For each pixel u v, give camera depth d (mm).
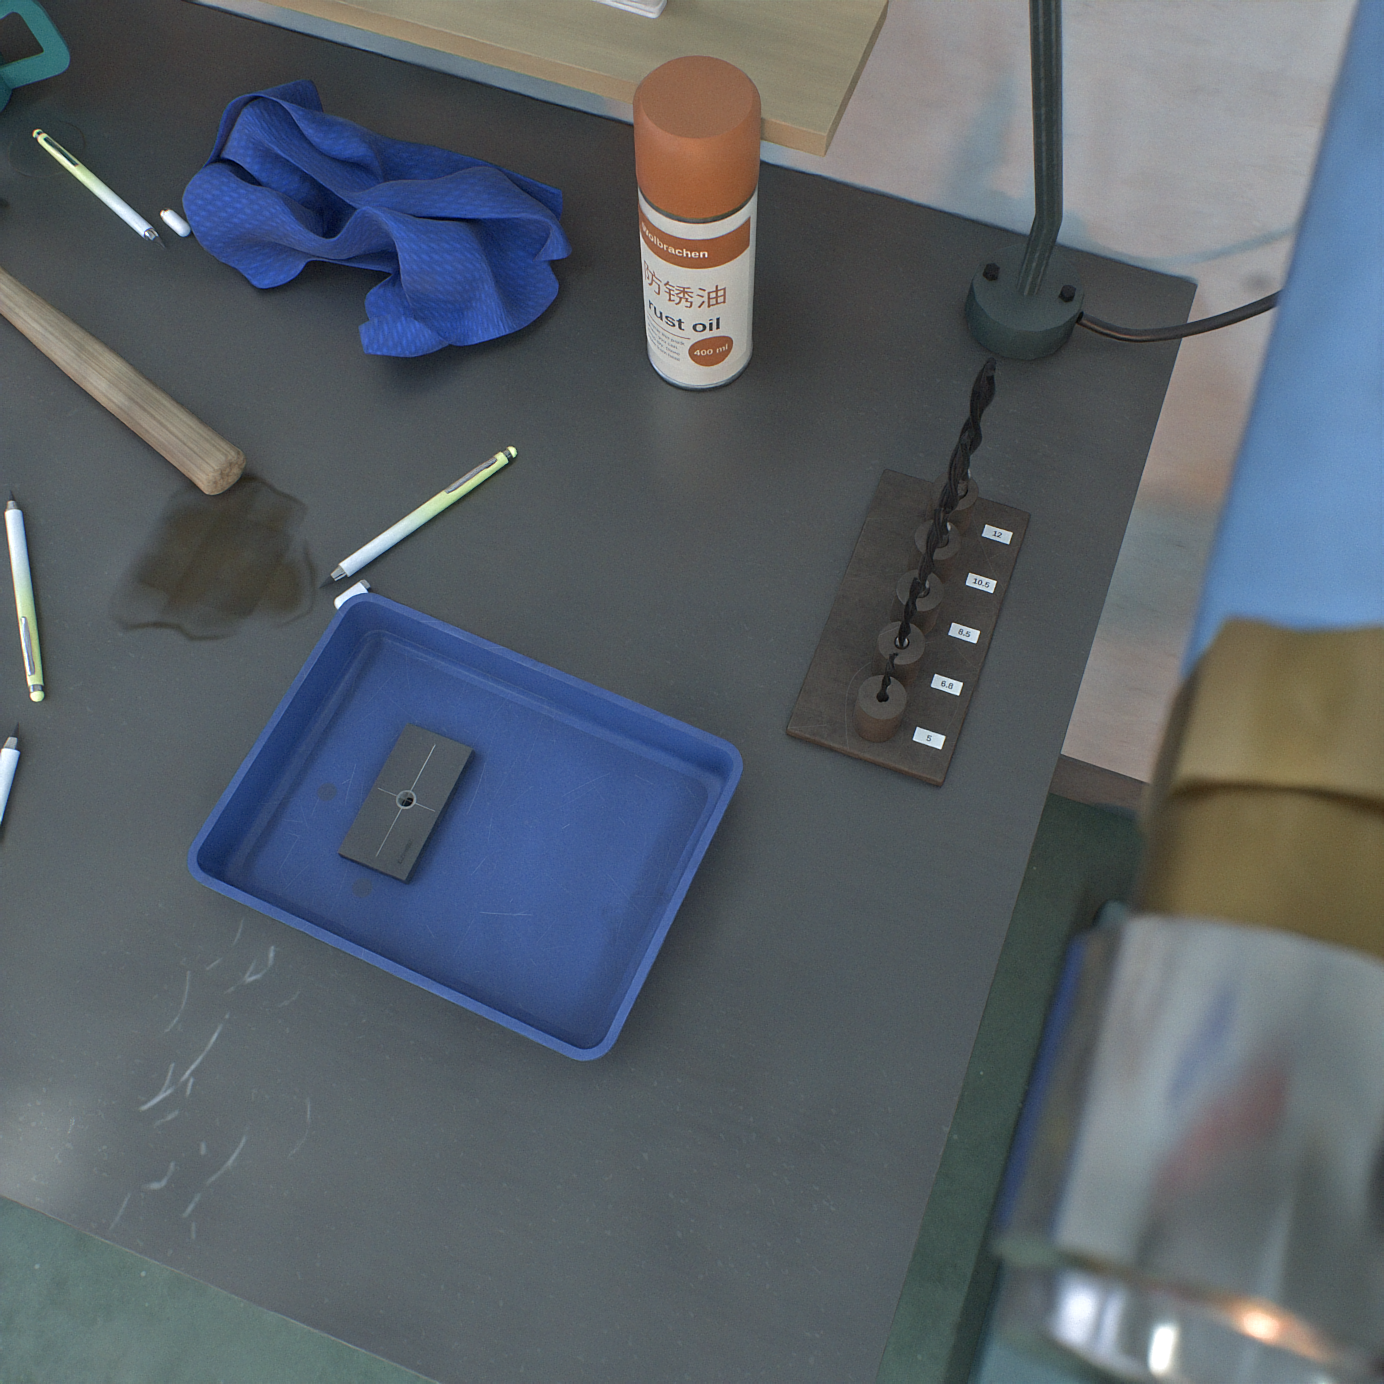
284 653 822
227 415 889
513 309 906
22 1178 706
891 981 743
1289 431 100
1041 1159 81
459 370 901
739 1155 708
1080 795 1664
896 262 934
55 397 895
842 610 822
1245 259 901
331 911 758
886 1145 710
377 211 876
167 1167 708
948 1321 1456
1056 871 1648
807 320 915
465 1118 716
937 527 723
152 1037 734
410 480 869
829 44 786
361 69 1006
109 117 989
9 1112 719
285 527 856
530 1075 725
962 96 869
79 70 1008
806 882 765
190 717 806
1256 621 92
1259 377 111
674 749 784
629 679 814
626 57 783
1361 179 108
